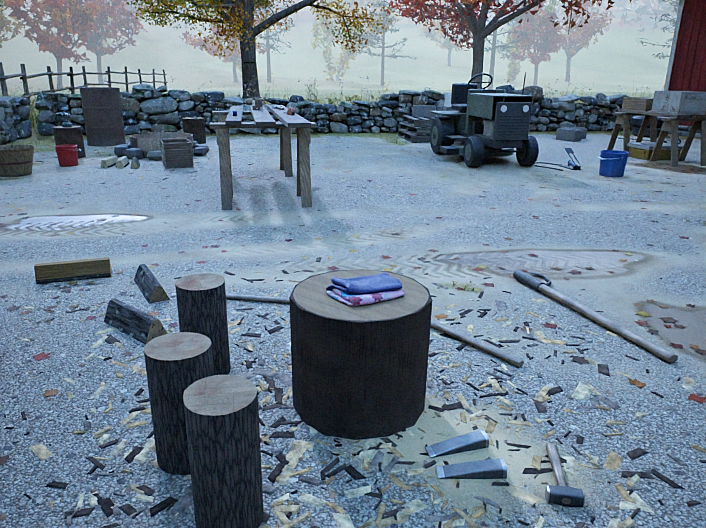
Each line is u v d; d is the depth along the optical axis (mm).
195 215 4606
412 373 1824
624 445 1811
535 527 1475
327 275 2068
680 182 6235
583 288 3130
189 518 1498
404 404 1841
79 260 3193
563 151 8609
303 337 1801
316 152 8226
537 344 2472
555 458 1704
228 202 4792
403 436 1839
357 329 1692
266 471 1676
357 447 1785
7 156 6020
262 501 1495
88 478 1640
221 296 2091
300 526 1476
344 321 1697
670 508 1550
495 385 2144
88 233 4072
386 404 1798
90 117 8476
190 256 3595
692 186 6019
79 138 7411
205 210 4773
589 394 2096
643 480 1656
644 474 1676
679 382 2185
